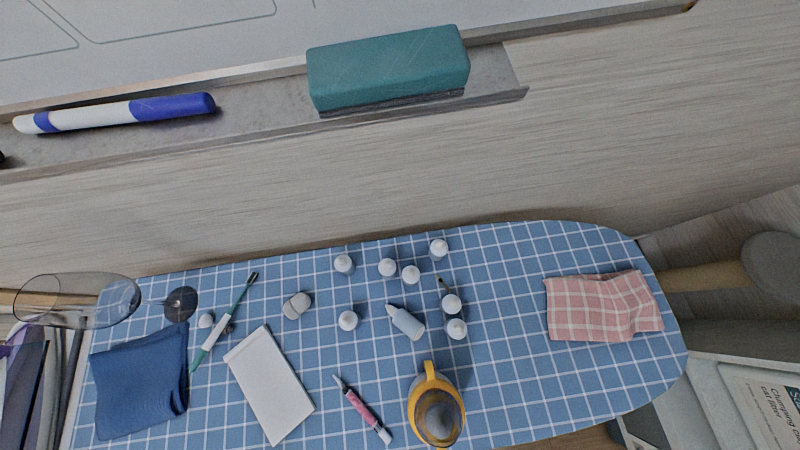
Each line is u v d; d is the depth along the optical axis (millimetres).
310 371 483
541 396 451
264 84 197
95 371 482
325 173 358
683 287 989
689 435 807
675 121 366
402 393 463
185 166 300
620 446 1110
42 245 433
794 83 323
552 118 318
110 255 519
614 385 450
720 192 770
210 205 392
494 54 195
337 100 166
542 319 490
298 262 552
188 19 157
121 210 368
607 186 575
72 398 506
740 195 845
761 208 910
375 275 534
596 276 508
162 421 459
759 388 660
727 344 732
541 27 191
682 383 852
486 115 295
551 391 452
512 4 177
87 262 536
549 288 503
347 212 495
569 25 193
